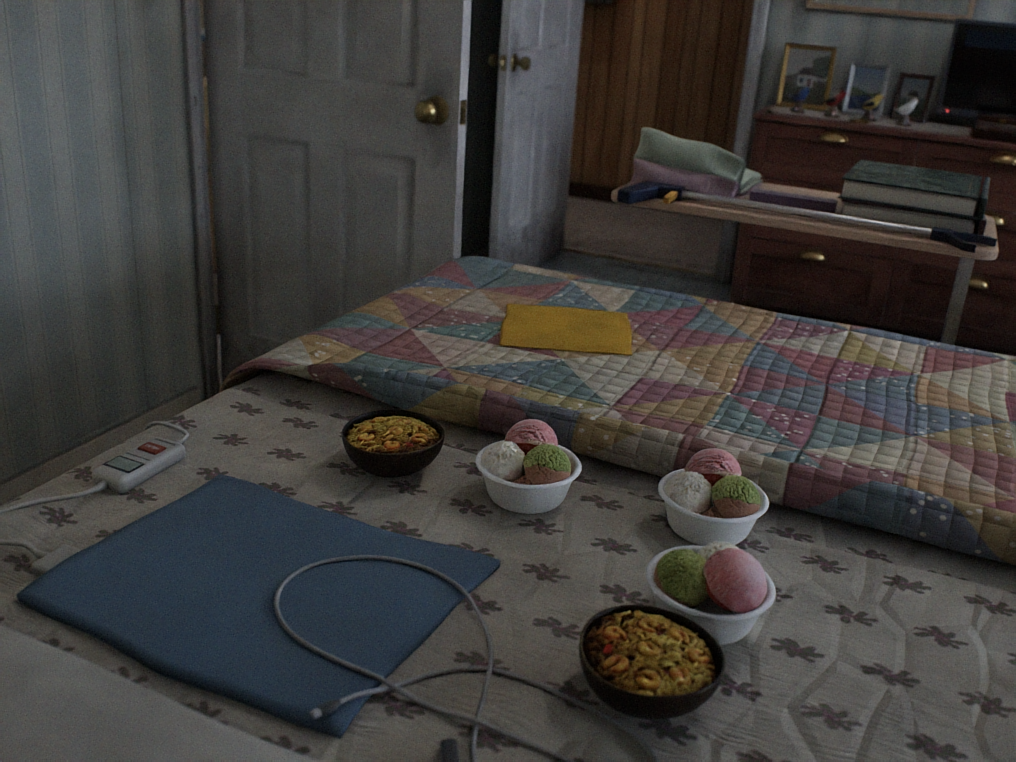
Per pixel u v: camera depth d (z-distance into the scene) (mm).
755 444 1340
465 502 1179
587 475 1266
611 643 860
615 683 815
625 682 814
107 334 2369
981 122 3313
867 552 1127
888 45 3726
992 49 3416
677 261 4604
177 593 962
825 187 3565
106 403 2415
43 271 2150
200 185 2537
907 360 1698
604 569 1062
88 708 653
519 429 1174
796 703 875
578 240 4864
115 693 677
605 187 5763
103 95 2198
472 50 3813
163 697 688
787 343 1743
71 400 2306
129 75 2255
